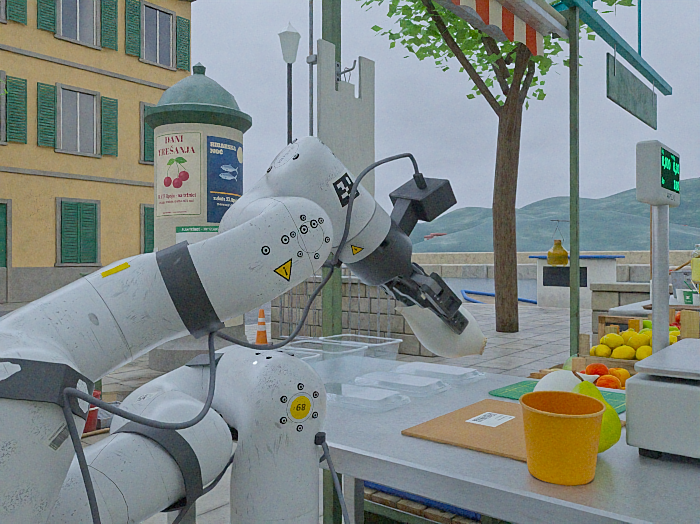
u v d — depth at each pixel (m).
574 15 3.247
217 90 6.077
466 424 0.923
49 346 0.449
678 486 0.683
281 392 0.599
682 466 0.748
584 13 3.350
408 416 0.988
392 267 0.671
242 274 0.513
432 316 0.743
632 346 1.920
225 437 0.583
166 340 0.540
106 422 3.958
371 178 1.754
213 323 0.529
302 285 7.958
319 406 0.625
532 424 0.700
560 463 0.683
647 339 1.910
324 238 0.557
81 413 0.433
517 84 8.443
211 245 0.509
